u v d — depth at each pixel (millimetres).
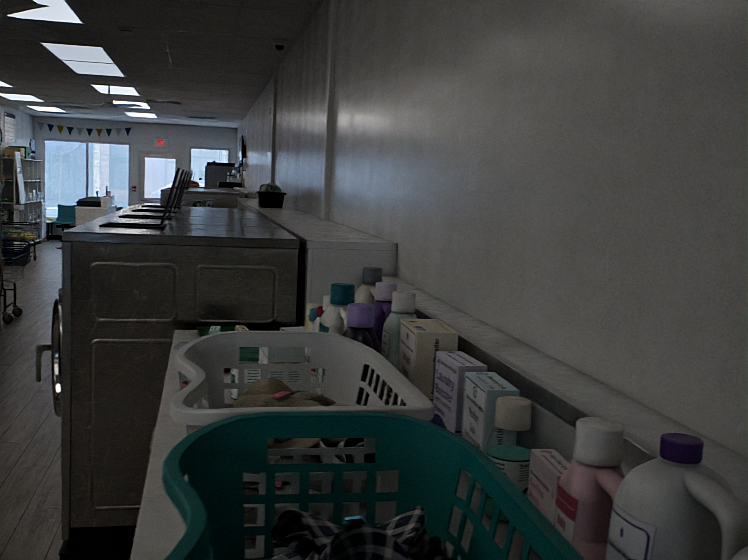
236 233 3384
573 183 1715
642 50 1457
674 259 1343
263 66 8842
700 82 1285
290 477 1181
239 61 8554
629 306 1480
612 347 1537
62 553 3137
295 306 3240
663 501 873
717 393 1224
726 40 1223
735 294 1188
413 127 3045
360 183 4052
